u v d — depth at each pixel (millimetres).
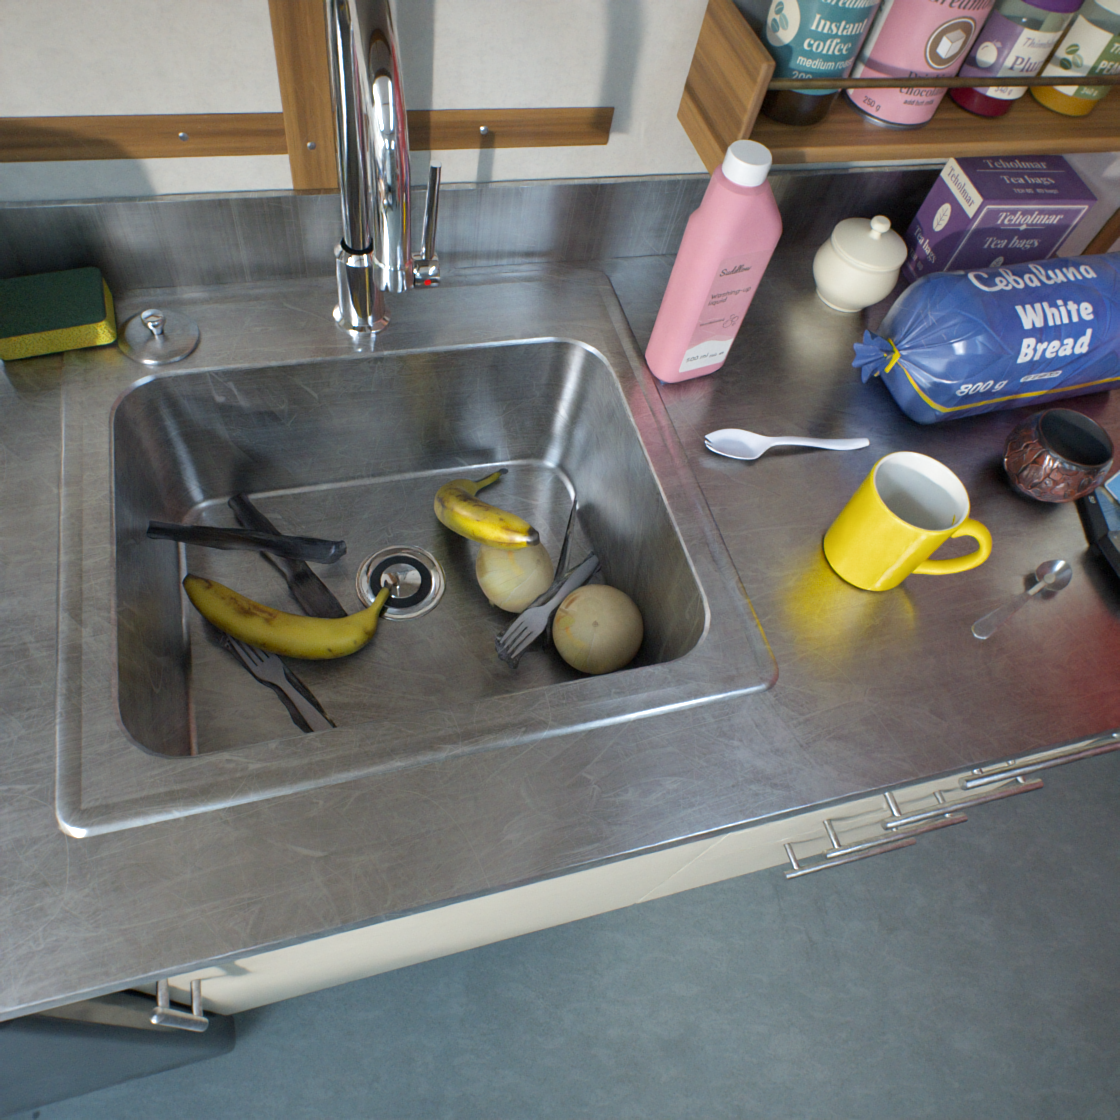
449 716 594
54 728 552
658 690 627
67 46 600
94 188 692
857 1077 1330
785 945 1420
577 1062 1287
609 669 775
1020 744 648
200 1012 786
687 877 1151
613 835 568
